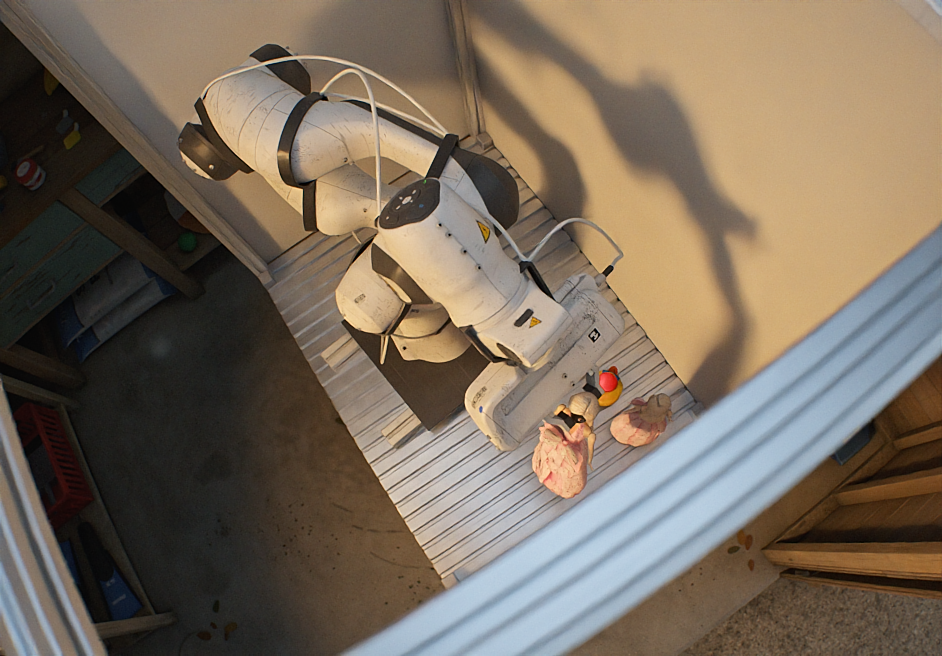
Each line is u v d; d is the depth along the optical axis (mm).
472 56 1152
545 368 689
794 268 677
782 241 668
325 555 1997
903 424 1837
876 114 430
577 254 1355
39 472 2003
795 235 638
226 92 693
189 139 781
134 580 1894
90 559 1881
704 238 832
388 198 901
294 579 1986
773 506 1913
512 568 191
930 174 415
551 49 870
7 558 204
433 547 1227
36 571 210
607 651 1858
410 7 990
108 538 1935
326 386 1321
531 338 591
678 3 560
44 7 600
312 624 1948
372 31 993
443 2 1021
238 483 2076
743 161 643
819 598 1837
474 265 585
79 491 1904
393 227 569
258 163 703
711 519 189
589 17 722
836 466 1922
